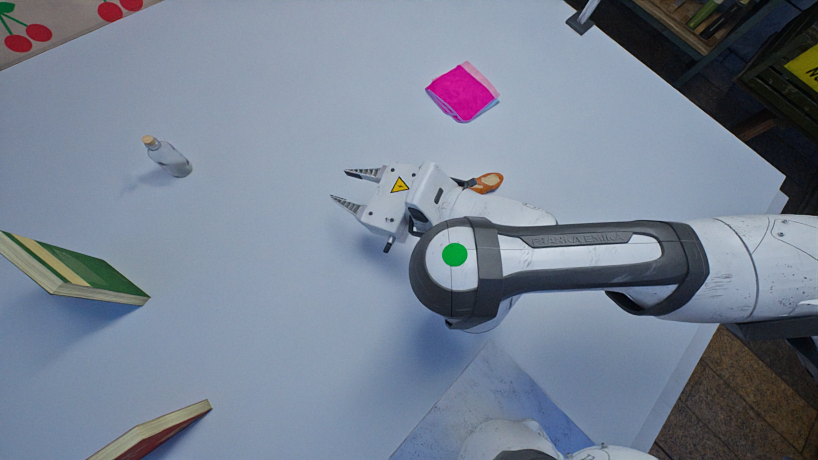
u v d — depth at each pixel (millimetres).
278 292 560
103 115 621
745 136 1704
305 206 616
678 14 1542
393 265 602
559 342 597
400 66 757
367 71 739
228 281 555
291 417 503
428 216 400
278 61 716
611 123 787
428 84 751
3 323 493
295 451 490
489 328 391
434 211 407
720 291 296
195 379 502
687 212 731
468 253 291
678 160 777
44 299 510
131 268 541
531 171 711
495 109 753
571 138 756
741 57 2133
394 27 794
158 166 603
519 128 745
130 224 564
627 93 827
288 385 517
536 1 895
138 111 634
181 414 422
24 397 467
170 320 524
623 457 222
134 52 675
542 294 622
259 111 669
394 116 710
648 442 564
